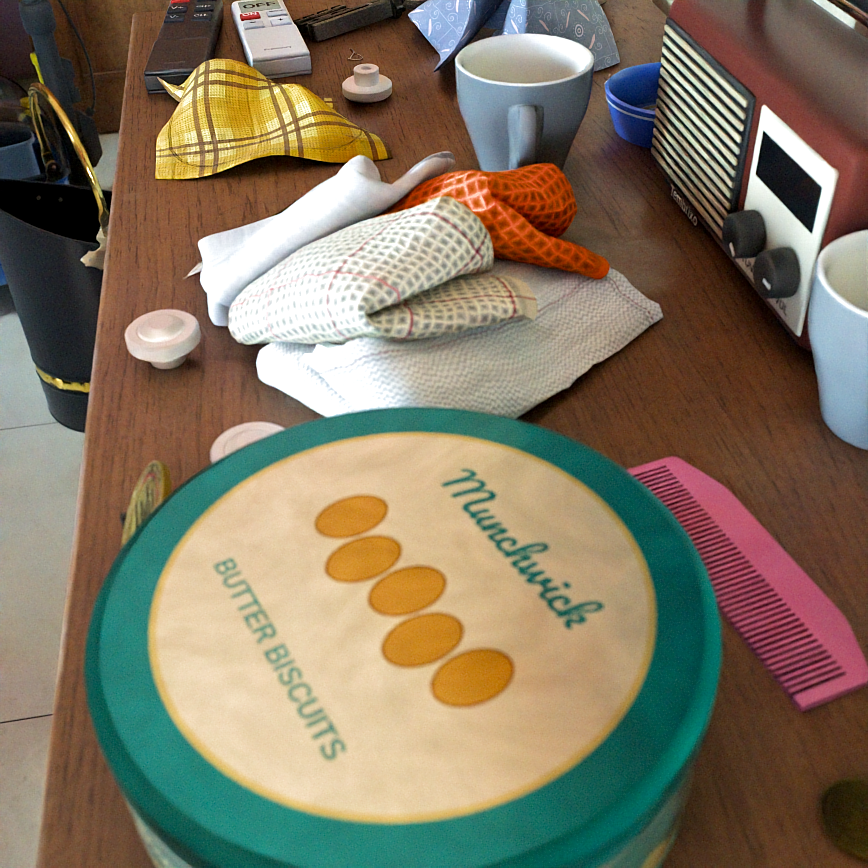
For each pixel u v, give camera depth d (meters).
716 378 0.512
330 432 0.387
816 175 0.471
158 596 0.329
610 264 0.594
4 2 2.568
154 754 0.286
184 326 0.526
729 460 0.467
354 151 0.701
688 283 0.577
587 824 0.267
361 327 0.448
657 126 0.639
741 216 0.527
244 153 0.699
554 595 0.325
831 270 0.459
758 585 0.408
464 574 0.332
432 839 0.265
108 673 0.307
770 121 0.505
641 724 0.289
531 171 0.565
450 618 0.319
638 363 0.523
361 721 0.292
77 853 0.335
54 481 1.670
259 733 0.290
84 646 0.398
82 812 0.346
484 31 0.878
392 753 0.284
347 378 0.458
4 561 1.541
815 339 0.449
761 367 0.517
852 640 0.386
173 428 0.495
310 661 0.308
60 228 1.757
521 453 0.375
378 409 0.397
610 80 0.719
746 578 0.410
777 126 0.499
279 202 0.661
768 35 0.547
